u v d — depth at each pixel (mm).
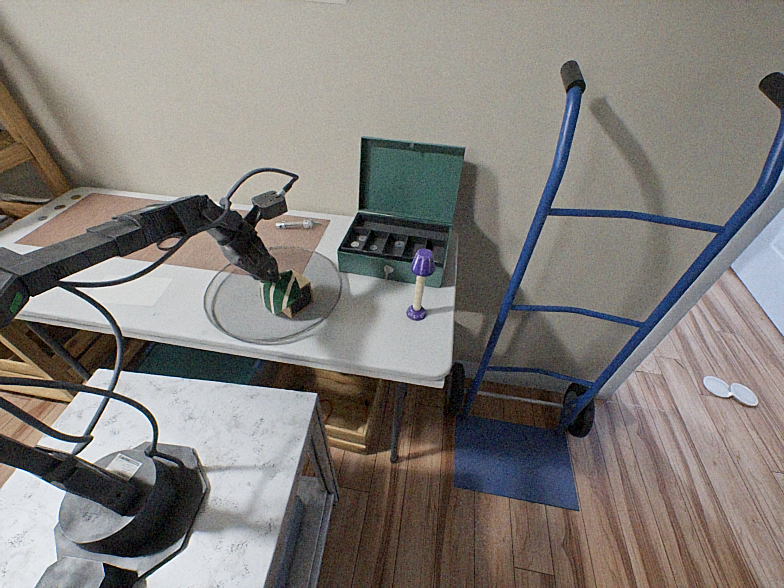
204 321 738
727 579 1039
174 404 701
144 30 812
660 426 1371
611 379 1350
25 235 937
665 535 1114
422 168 873
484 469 1240
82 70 901
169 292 797
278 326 731
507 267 1093
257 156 981
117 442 646
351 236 894
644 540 1104
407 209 930
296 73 818
